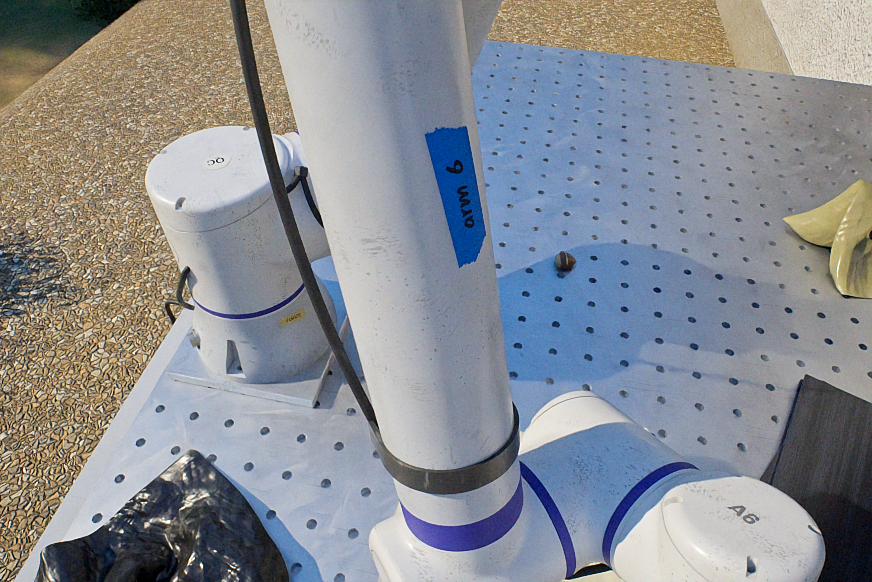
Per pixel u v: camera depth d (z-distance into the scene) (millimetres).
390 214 275
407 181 268
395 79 247
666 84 1383
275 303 742
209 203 617
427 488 363
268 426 783
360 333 327
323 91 253
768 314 910
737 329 891
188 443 765
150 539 674
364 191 271
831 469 721
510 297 934
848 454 734
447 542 391
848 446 742
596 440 470
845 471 719
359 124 255
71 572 610
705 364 848
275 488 725
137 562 620
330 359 839
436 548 398
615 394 815
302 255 346
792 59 2363
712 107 1313
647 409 799
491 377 340
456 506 372
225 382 809
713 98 1339
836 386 821
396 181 268
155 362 854
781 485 708
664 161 1175
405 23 239
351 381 387
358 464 747
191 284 720
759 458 750
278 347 782
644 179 1135
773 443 764
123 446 761
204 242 647
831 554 652
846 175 1150
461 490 361
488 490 372
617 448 458
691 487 402
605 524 432
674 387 822
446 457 351
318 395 811
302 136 280
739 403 804
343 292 324
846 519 679
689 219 1058
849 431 756
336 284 930
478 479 361
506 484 383
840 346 868
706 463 746
